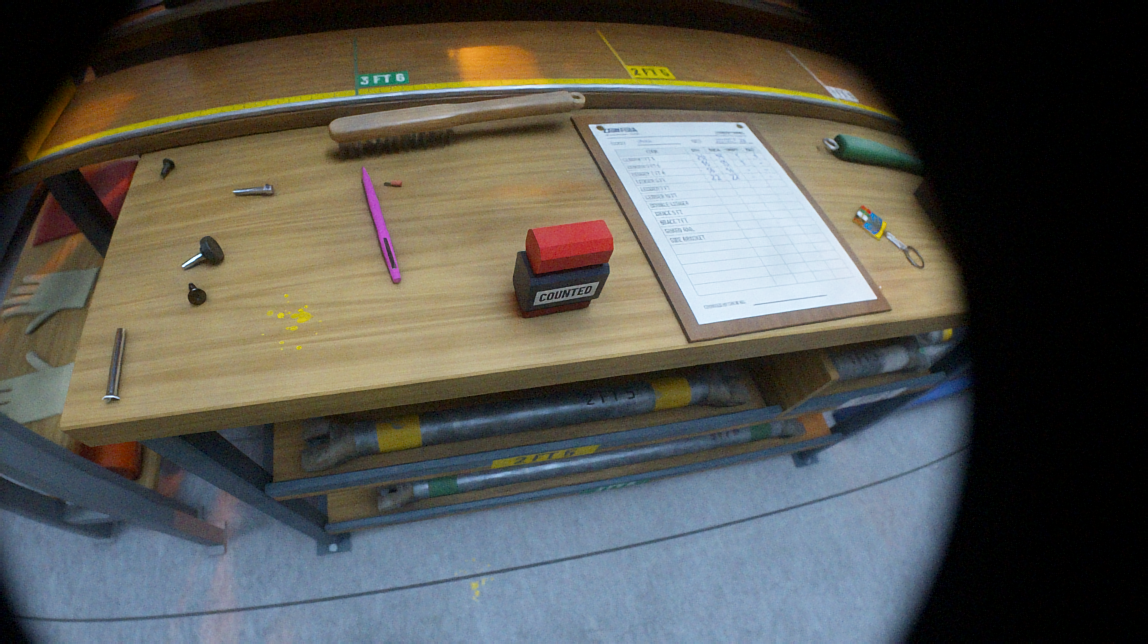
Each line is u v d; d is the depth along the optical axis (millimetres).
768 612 977
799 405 671
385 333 348
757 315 364
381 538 1036
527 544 1042
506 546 1038
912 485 1127
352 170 436
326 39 527
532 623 964
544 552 1034
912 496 1111
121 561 978
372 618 957
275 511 676
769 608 981
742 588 1003
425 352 341
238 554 1005
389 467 605
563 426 674
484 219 409
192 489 1068
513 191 428
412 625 954
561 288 327
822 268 396
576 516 1075
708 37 585
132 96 471
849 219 441
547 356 343
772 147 486
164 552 995
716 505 1096
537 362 341
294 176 430
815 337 380
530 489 951
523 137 470
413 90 456
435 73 488
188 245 385
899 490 1120
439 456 646
